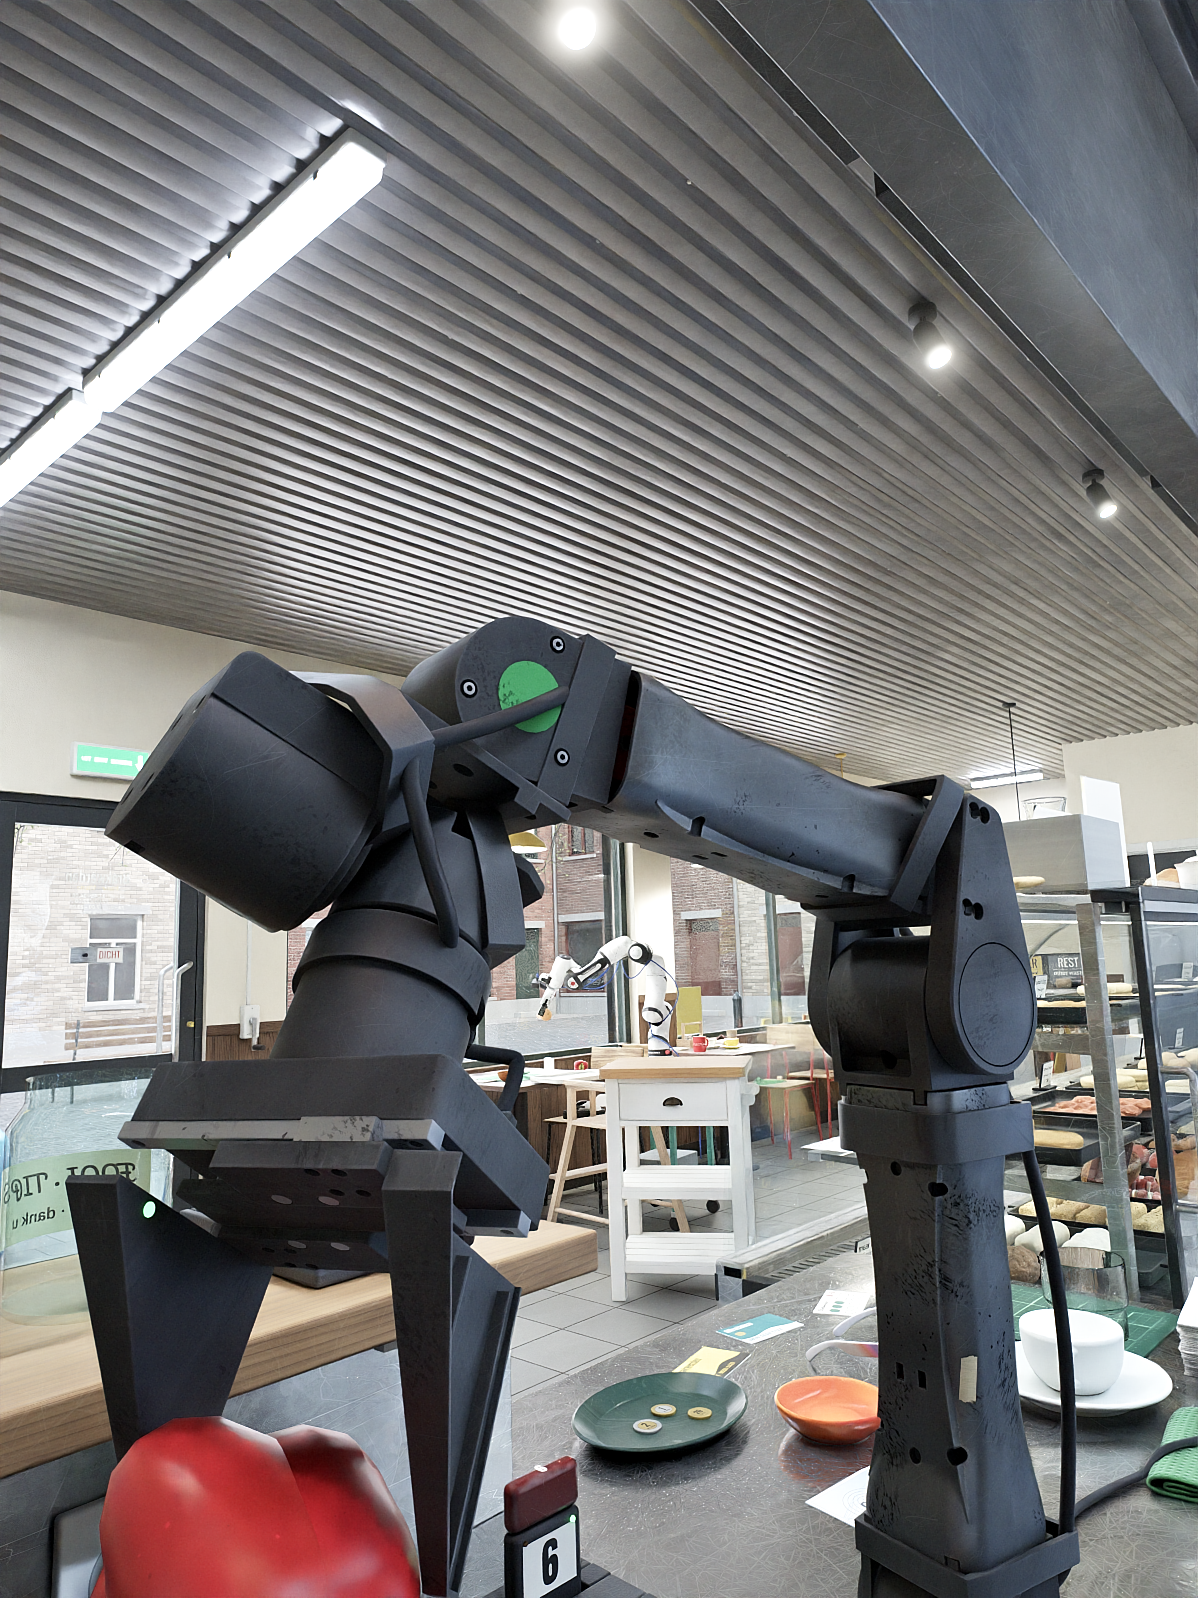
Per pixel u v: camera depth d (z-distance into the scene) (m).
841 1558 0.728
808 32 0.981
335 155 2.049
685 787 0.400
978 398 3.122
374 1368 0.739
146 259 2.377
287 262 2.406
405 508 3.710
